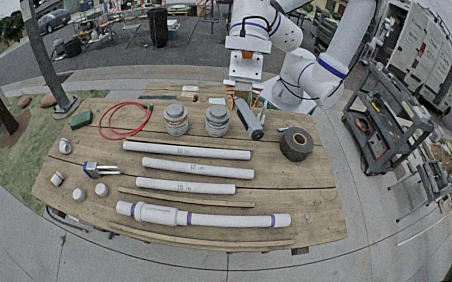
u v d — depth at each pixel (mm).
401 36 1808
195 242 333
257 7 336
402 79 2583
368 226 967
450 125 2906
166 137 538
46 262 601
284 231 364
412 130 746
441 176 665
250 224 348
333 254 865
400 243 752
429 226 743
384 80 1044
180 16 4882
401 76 2486
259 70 368
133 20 4755
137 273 769
